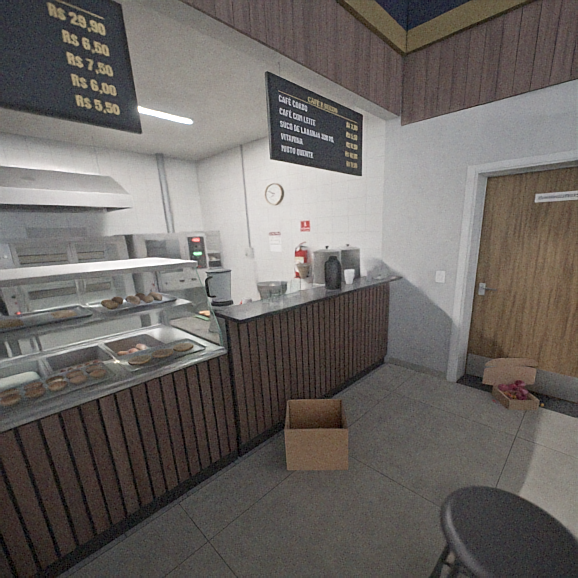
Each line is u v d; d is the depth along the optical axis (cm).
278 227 377.2
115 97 113.5
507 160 207.9
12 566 110.6
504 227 236.3
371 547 131.4
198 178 474.6
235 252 451.6
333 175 306.2
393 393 253.7
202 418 158.3
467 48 208.6
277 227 378.4
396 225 273.2
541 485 160.1
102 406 122.8
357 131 221.4
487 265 250.0
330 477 169.3
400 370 294.5
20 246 294.0
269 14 147.1
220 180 436.9
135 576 122.9
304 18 163.0
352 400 245.1
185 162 458.3
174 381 144.7
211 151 415.4
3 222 328.6
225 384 165.6
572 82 179.8
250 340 173.4
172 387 143.4
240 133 344.0
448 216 242.2
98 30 106.9
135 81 221.7
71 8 101.0
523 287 236.6
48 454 113.1
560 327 226.6
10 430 103.3
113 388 125.1
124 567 126.3
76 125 304.9
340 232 316.0
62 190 284.2
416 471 171.7
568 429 203.0
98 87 109.4
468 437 198.2
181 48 184.1
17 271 137.6
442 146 234.0
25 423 106.8
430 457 181.9
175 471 153.1
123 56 113.3
